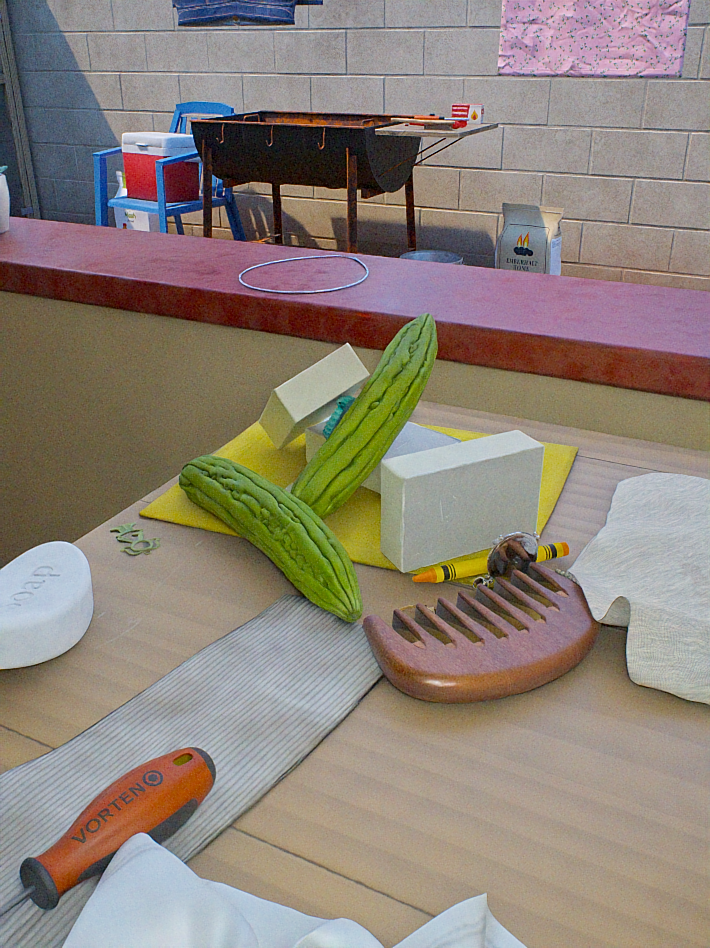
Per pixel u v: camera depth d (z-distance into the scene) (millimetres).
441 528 483
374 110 4265
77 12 4820
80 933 261
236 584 481
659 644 397
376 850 324
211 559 504
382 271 896
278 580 484
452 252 4015
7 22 4983
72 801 340
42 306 968
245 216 4840
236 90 4564
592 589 446
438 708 392
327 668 408
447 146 3894
